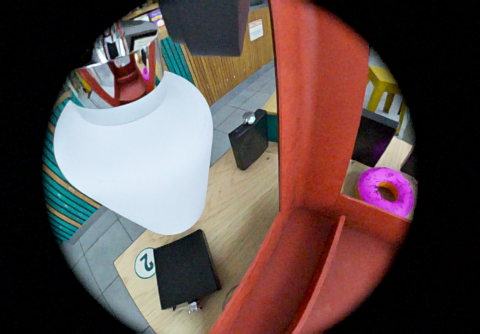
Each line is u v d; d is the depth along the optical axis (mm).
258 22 1701
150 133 51
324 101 141
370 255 206
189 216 115
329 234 234
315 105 148
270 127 368
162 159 52
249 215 300
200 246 258
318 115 153
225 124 1695
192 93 67
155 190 55
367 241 219
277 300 203
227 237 284
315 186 222
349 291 187
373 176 255
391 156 304
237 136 290
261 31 1803
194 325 210
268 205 304
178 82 67
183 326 211
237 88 1939
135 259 291
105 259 1050
